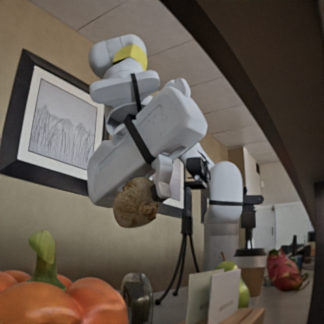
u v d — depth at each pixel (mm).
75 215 1771
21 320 91
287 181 4327
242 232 3723
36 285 104
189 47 2081
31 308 94
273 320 307
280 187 4397
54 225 1639
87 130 1908
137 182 326
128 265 2086
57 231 1649
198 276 264
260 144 3858
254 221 821
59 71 1793
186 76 2480
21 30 1610
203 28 96
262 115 156
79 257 1745
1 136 1451
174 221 2670
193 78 2499
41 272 128
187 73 2432
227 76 124
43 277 127
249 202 851
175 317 388
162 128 314
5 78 1501
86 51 2048
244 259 455
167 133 305
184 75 2468
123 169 360
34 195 1565
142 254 2232
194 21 93
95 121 1979
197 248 2985
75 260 1717
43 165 1603
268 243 3787
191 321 245
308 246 1753
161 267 2414
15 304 94
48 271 129
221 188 667
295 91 123
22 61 1583
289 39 88
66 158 1739
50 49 1780
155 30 1934
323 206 273
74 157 1790
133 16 1810
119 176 364
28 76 1582
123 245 2074
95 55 468
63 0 1676
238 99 2756
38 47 1704
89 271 1789
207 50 108
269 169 4609
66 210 1723
